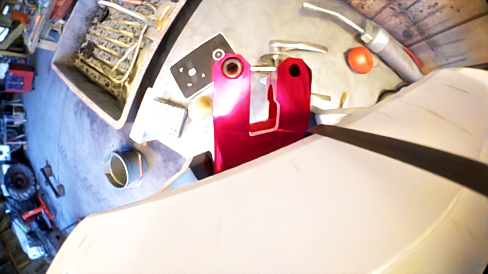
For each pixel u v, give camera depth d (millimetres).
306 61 331
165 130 360
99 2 264
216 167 74
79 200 1641
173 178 77
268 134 69
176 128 356
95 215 53
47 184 1482
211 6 340
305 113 65
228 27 342
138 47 491
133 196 1450
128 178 1088
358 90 321
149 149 1362
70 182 1635
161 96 378
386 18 262
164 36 382
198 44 355
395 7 205
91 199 1580
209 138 374
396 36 287
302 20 320
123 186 1152
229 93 65
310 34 322
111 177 1169
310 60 329
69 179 1632
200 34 351
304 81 62
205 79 341
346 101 311
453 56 137
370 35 253
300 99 64
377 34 241
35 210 1470
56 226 2043
